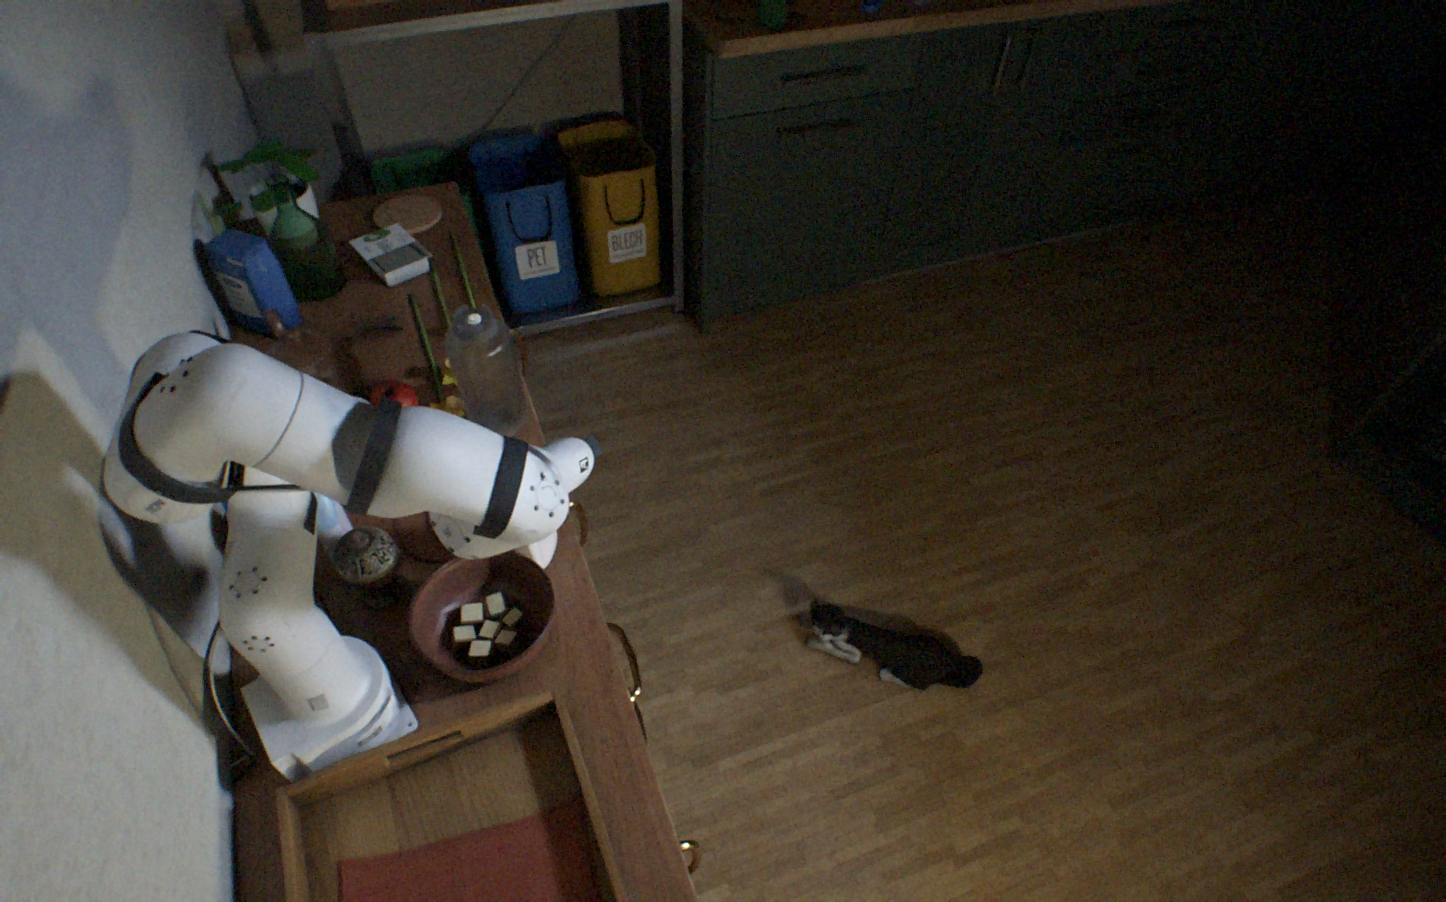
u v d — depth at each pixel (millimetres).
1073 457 2322
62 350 770
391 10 1840
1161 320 2738
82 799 612
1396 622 1988
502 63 2368
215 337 678
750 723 1784
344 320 1402
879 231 2593
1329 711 1831
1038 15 2176
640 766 914
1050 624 1966
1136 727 1800
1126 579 2056
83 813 609
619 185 2351
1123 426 2408
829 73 2129
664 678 1847
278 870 832
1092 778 1724
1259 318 2763
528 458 671
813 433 2360
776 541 2104
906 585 2027
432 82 2336
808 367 2546
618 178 2337
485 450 635
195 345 643
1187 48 2494
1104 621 1975
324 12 1831
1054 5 2170
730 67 2019
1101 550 2113
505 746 916
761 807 1669
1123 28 2353
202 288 1286
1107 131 2633
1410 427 2270
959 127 2409
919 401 2457
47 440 701
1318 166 3142
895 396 2469
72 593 675
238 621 716
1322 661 1914
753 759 1733
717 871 1588
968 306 2762
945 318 2717
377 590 1027
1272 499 2239
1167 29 2358
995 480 2259
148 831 689
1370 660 1918
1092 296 2813
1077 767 1739
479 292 1462
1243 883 1588
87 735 640
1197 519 2187
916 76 2230
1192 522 2180
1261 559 2105
